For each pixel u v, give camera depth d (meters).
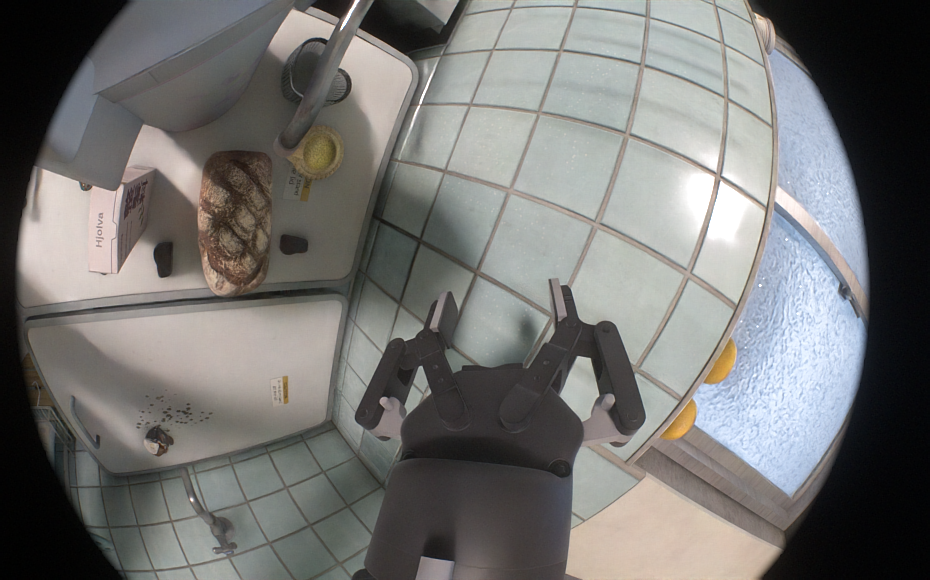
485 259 0.305
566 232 0.242
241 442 0.402
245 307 0.321
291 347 0.426
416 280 0.380
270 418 0.449
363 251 0.463
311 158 0.292
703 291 0.155
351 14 0.108
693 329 0.162
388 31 0.300
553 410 0.091
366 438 0.524
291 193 0.303
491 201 0.293
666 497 0.156
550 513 0.052
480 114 0.289
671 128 0.150
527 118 0.251
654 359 0.189
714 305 0.147
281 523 0.318
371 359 0.472
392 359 0.143
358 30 0.220
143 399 0.195
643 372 0.198
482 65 0.275
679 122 0.142
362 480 0.510
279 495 0.377
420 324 0.381
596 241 0.223
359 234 0.430
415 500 0.060
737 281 0.128
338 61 0.129
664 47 0.118
